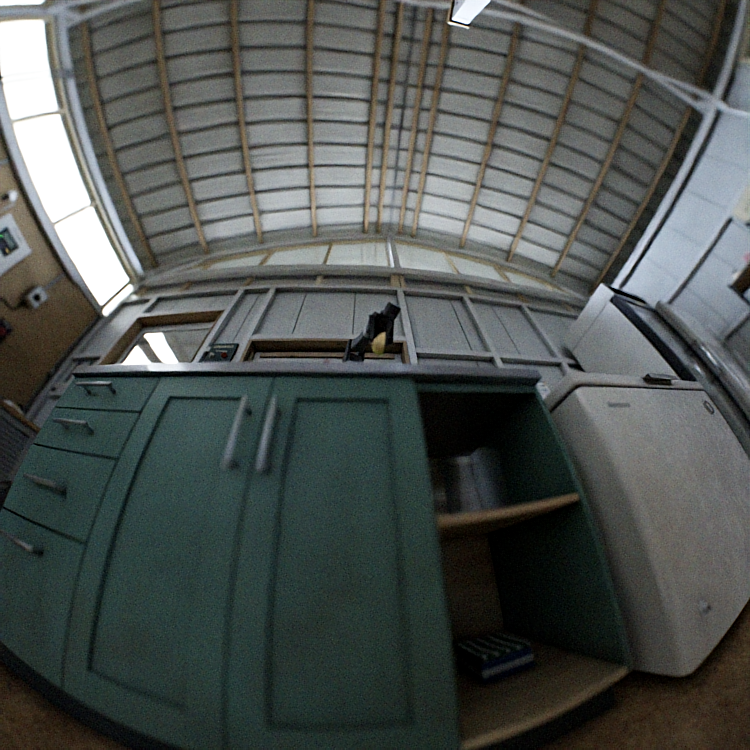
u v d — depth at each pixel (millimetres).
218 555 335
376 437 530
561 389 674
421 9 1060
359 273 2286
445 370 646
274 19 905
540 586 559
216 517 374
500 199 2506
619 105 1228
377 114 1954
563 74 1245
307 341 1552
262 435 491
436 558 381
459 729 211
